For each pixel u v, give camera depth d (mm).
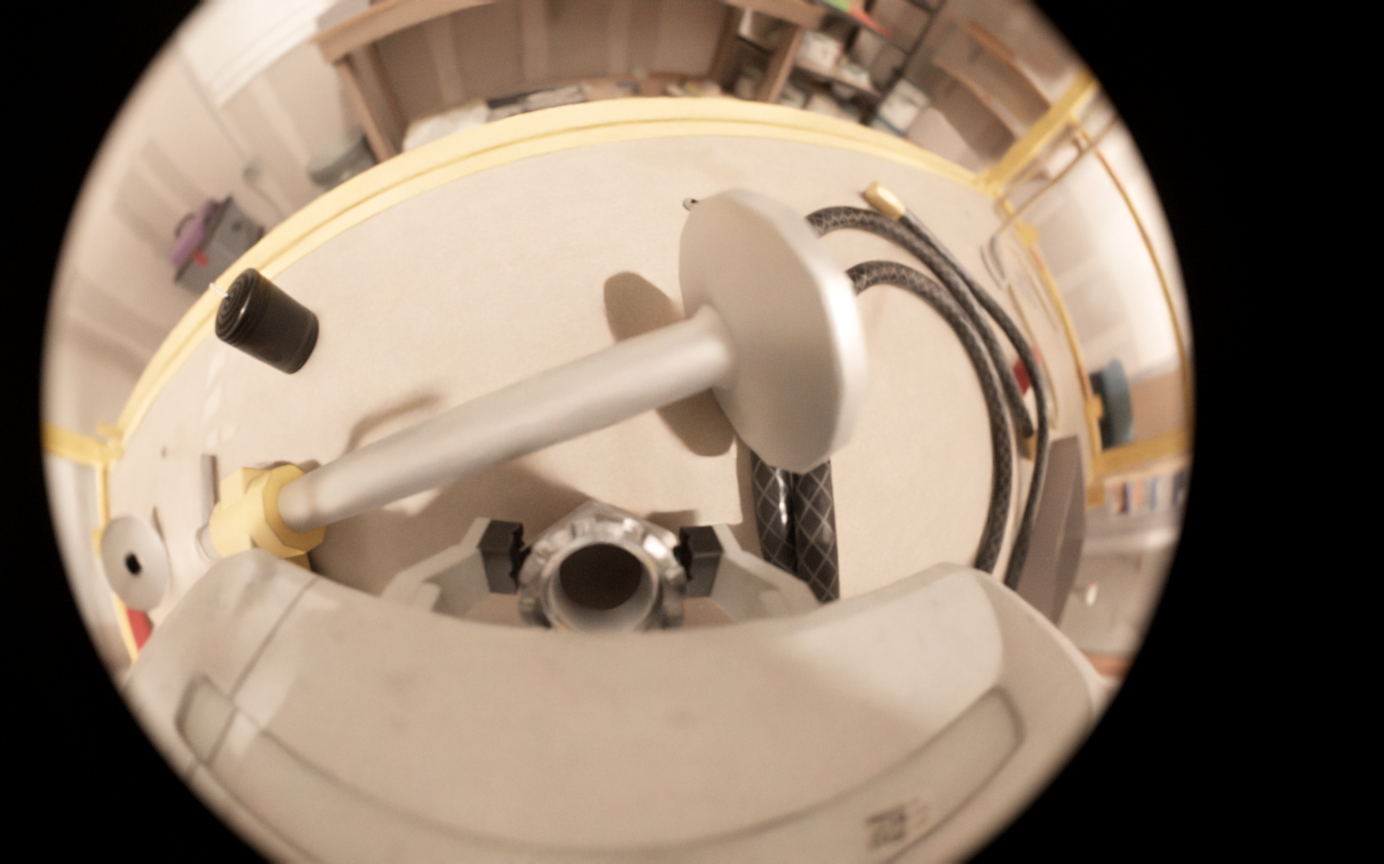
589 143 157
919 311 150
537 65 971
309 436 107
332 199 140
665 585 83
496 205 142
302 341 107
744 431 99
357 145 718
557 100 950
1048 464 130
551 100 953
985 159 702
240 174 574
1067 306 535
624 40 937
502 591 83
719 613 104
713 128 172
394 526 103
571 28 816
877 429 127
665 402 82
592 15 767
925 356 141
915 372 137
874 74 1028
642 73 1079
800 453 71
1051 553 74
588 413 76
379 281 128
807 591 62
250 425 104
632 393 76
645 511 112
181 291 596
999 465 123
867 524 115
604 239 139
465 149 152
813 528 89
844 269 149
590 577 105
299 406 110
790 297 54
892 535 114
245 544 60
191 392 100
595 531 87
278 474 74
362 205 139
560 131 161
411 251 132
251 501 63
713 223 69
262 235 897
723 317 75
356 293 125
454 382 119
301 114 586
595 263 135
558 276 133
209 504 78
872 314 143
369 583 96
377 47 513
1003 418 124
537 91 959
